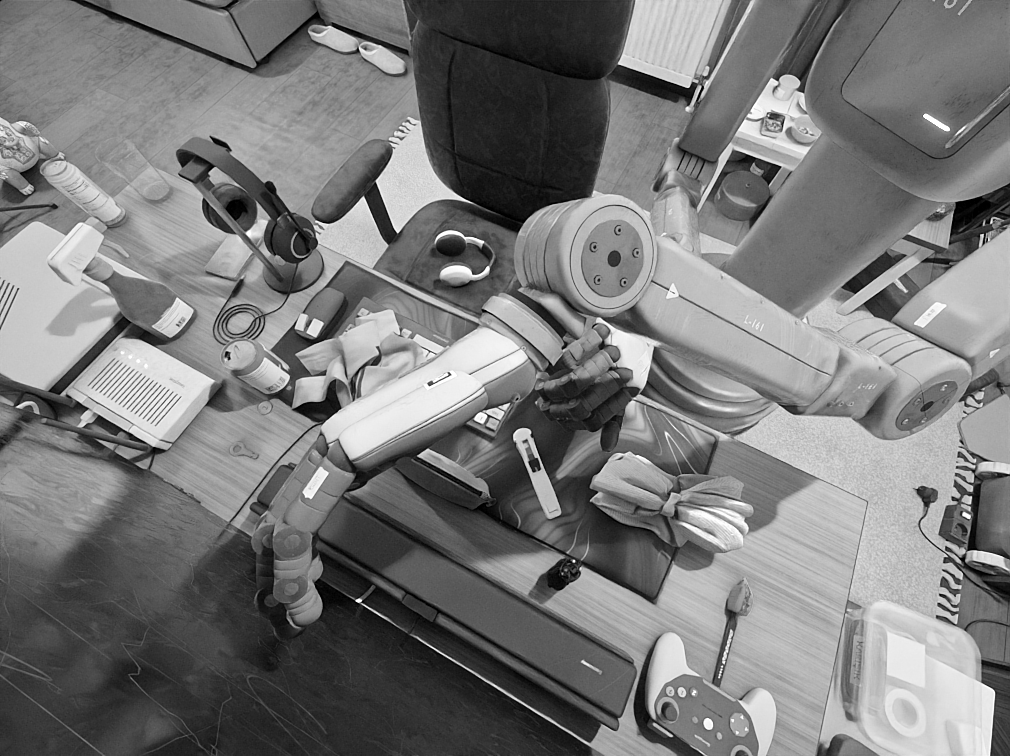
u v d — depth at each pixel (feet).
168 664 0.815
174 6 6.456
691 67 6.192
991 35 1.581
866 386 1.409
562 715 1.947
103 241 2.095
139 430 2.285
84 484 1.484
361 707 1.051
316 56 7.166
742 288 1.101
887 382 1.427
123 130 6.465
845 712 2.213
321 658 1.189
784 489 2.339
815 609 2.123
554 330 0.929
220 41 6.634
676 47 6.055
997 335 1.405
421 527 2.237
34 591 0.807
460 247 3.707
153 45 7.206
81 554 1.028
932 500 4.479
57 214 5.859
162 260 2.829
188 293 2.739
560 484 2.321
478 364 0.846
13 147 5.559
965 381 1.468
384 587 1.938
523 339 0.905
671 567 2.175
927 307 1.553
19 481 1.228
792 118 4.879
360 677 1.207
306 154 6.342
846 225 3.119
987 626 4.177
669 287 0.997
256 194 2.072
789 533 2.254
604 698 1.796
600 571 2.163
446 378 0.840
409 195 6.053
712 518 1.971
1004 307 1.390
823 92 2.131
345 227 5.827
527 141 3.141
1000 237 1.500
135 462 2.338
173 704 0.723
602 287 0.902
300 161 6.288
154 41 7.245
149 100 6.714
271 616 0.863
